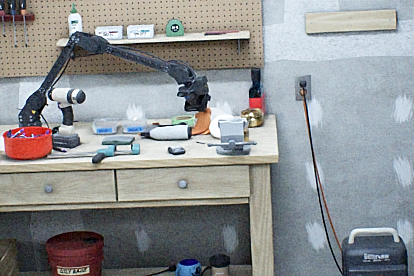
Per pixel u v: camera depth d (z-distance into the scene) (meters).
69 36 5.205
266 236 4.772
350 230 5.447
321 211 5.316
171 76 4.933
